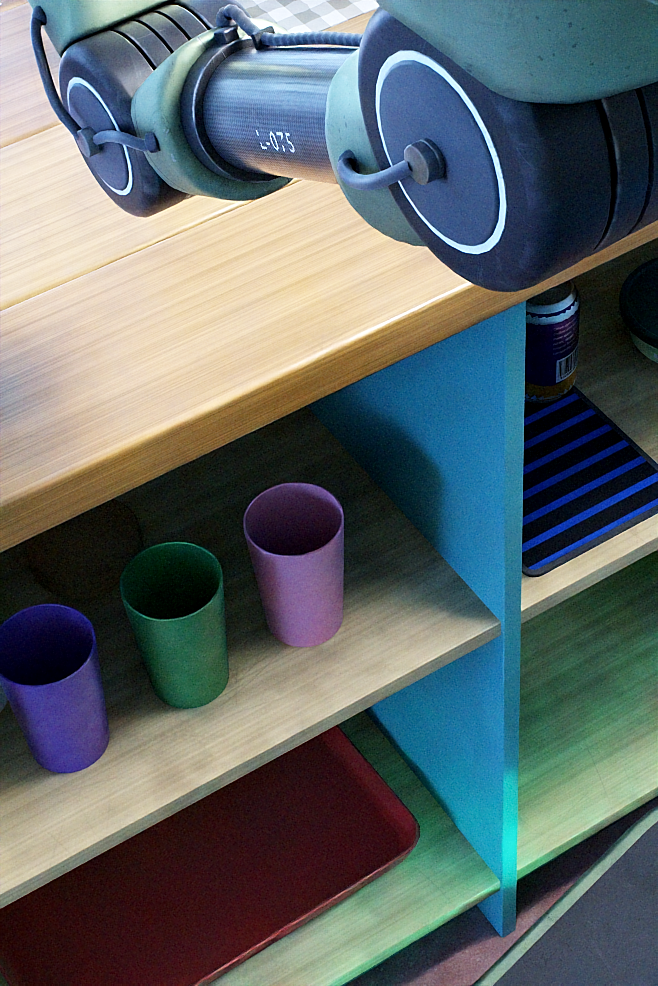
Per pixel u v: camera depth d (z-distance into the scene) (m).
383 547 1.603
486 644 1.591
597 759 1.930
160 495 1.662
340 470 1.669
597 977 1.600
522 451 1.398
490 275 0.694
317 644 1.533
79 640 1.438
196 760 1.465
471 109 0.648
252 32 0.917
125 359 1.194
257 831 1.892
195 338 1.203
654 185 0.670
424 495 1.566
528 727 1.963
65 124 1.011
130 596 1.454
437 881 1.844
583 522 1.603
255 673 1.520
